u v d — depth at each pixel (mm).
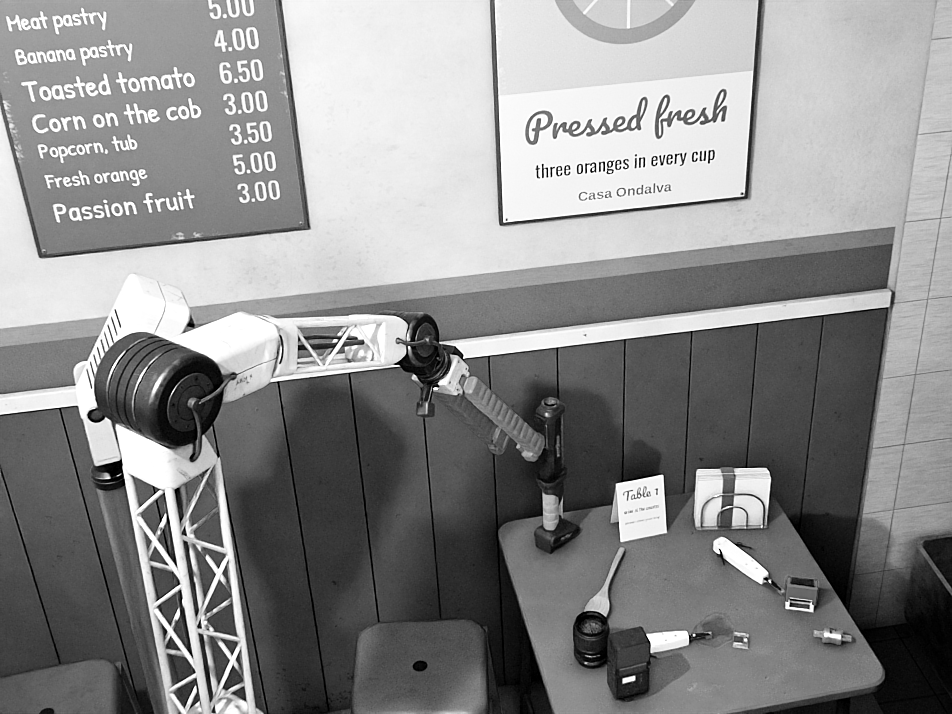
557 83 2395
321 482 2790
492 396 2185
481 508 2897
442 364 2094
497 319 2656
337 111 2369
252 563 2876
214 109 2318
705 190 2562
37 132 2289
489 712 2863
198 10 2222
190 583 1799
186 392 1588
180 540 1677
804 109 2517
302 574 2916
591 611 2273
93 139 2312
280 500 2797
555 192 2512
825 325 2782
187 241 2445
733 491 2544
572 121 2440
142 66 2257
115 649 2945
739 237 2646
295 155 2388
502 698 3170
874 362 2856
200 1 2214
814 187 2612
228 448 2705
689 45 2397
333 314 2589
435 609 3035
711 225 2621
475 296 2619
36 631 2881
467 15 2313
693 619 2371
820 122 2537
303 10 2263
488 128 2434
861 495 3075
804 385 2859
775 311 2733
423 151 2437
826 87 2500
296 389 2656
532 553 2552
